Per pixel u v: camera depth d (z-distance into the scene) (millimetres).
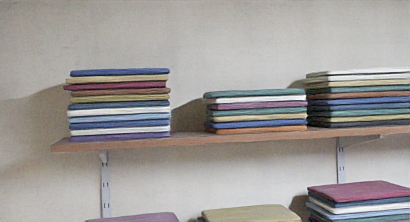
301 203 1626
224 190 1579
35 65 1474
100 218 1453
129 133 1295
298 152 1624
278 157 1611
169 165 1547
